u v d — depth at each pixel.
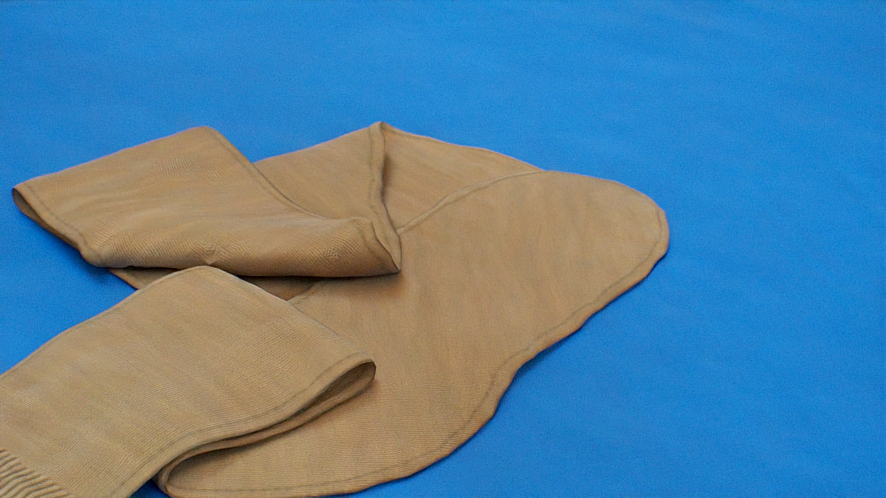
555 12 0.827
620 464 0.593
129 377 0.592
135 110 0.744
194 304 0.620
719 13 0.835
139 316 0.618
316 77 0.771
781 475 0.593
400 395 0.606
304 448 0.587
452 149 0.729
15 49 0.776
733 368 0.635
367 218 0.649
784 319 0.659
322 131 0.739
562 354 0.636
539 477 0.587
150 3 0.813
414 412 0.601
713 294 0.668
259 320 0.614
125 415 0.580
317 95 0.760
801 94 0.783
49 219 0.667
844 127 0.764
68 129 0.730
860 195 0.724
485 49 0.797
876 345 0.650
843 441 0.608
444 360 0.621
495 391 0.614
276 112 0.748
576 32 0.814
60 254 0.665
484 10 0.825
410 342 0.628
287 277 0.657
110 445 0.573
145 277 0.653
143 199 0.672
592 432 0.605
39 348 0.611
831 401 0.624
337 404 0.600
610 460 0.595
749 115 0.767
